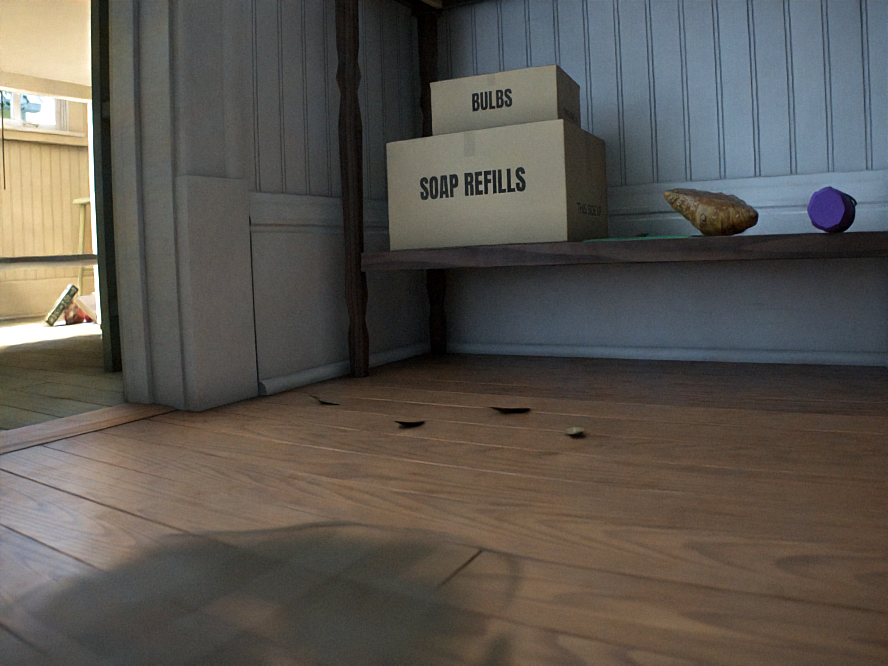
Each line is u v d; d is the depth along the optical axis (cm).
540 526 52.1
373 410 96.5
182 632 37.5
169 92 97.0
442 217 114.7
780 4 114.1
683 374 111.5
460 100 115.2
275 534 52.5
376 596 41.9
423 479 65.1
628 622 37.3
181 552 48.9
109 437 84.6
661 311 128.3
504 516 54.6
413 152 116.5
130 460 74.0
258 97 112.9
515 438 78.2
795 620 35.6
